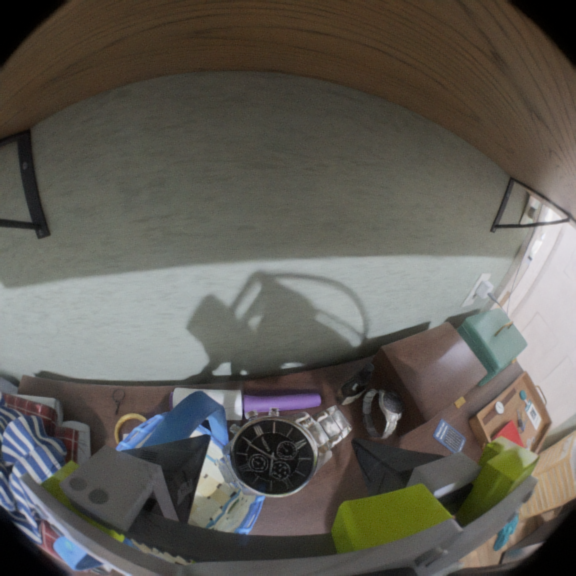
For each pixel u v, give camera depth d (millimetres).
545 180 105
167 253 213
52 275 174
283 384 367
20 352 218
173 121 134
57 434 156
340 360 465
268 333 339
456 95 71
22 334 199
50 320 209
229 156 169
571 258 511
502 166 203
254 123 154
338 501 213
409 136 184
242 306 288
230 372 391
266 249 242
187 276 238
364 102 155
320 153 185
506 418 276
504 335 376
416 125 175
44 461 81
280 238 237
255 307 295
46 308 195
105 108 101
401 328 449
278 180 195
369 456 81
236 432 92
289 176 194
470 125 114
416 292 373
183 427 102
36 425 117
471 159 210
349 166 199
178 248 213
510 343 355
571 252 504
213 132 151
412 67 62
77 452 158
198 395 126
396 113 165
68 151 107
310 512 199
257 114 149
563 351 542
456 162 212
